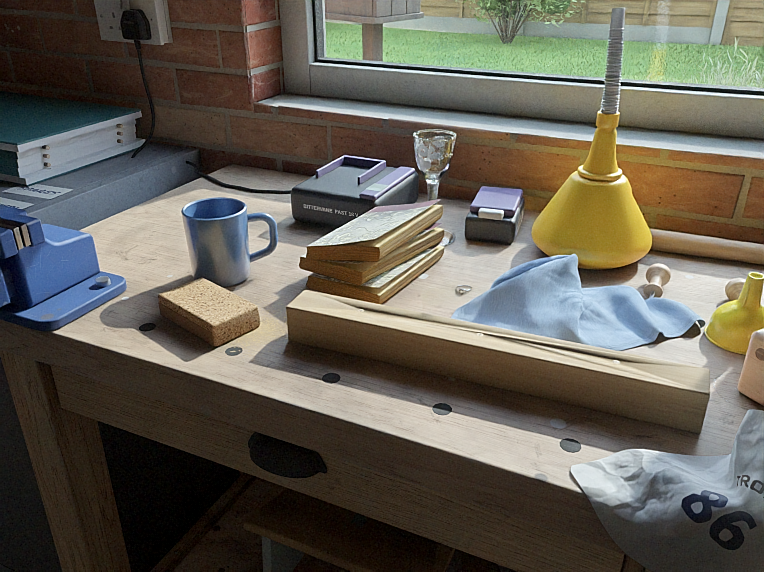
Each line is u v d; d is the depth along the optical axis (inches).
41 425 37.78
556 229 35.94
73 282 33.40
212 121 52.88
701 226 40.61
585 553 25.63
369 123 47.18
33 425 38.14
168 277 35.69
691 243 37.36
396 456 24.70
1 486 53.53
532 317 30.72
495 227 39.04
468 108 48.21
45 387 36.36
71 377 35.45
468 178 45.71
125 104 55.98
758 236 39.52
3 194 44.70
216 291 31.78
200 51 50.76
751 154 38.61
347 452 25.72
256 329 30.92
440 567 39.81
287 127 50.23
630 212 35.29
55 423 37.45
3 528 56.35
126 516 55.05
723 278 35.47
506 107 47.04
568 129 43.83
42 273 31.71
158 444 56.85
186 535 53.52
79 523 40.59
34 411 37.49
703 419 24.13
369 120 47.09
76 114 51.72
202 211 35.28
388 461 24.98
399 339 27.69
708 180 39.45
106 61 55.08
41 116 51.09
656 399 24.47
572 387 25.57
